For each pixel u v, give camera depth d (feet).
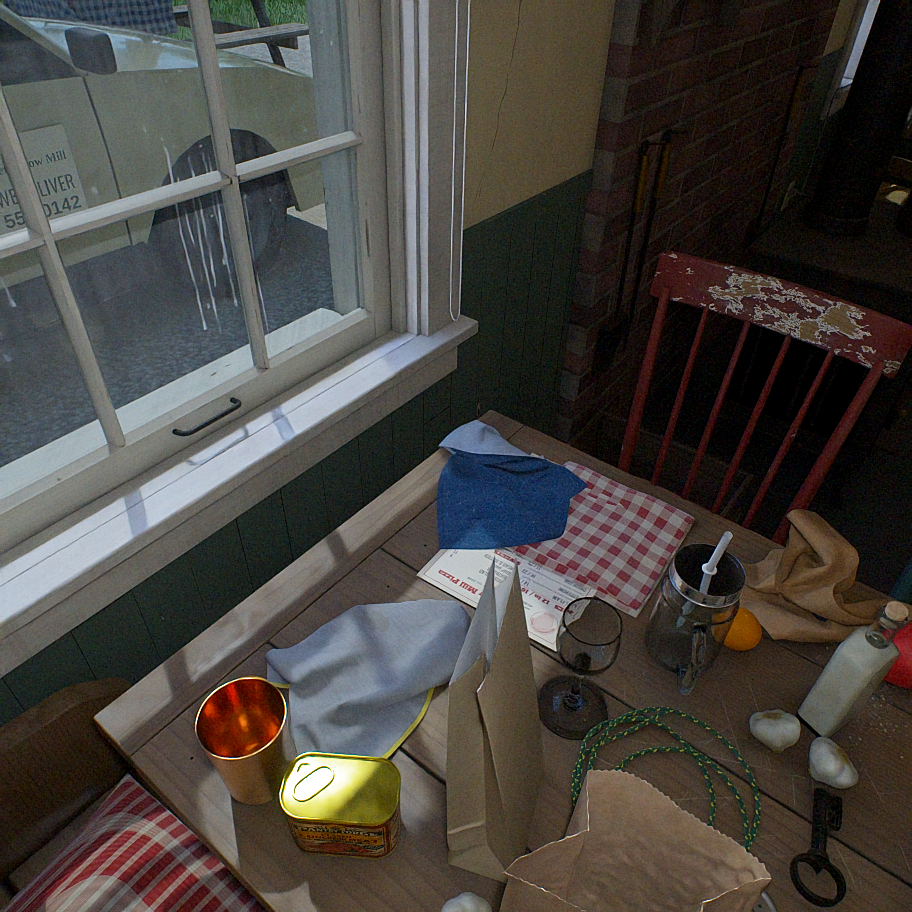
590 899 1.742
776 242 6.099
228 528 3.566
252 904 2.709
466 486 3.340
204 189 2.864
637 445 6.511
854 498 7.008
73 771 2.993
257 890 2.030
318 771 2.036
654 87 4.919
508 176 4.241
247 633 2.707
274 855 2.103
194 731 2.396
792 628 2.679
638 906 1.636
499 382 5.273
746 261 8.969
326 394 3.683
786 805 2.258
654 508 3.224
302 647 2.621
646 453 6.492
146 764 2.304
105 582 3.003
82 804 3.124
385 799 1.979
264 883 2.044
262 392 3.591
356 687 2.508
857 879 2.089
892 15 5.283
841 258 5.878
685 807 2.241
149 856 2.750
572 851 1.356
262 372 3.539
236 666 2.602
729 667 2.644
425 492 3.340
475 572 2.957
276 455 3.353
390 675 2.534
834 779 2.229
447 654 2.595
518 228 4.535
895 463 7.445
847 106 5.809
